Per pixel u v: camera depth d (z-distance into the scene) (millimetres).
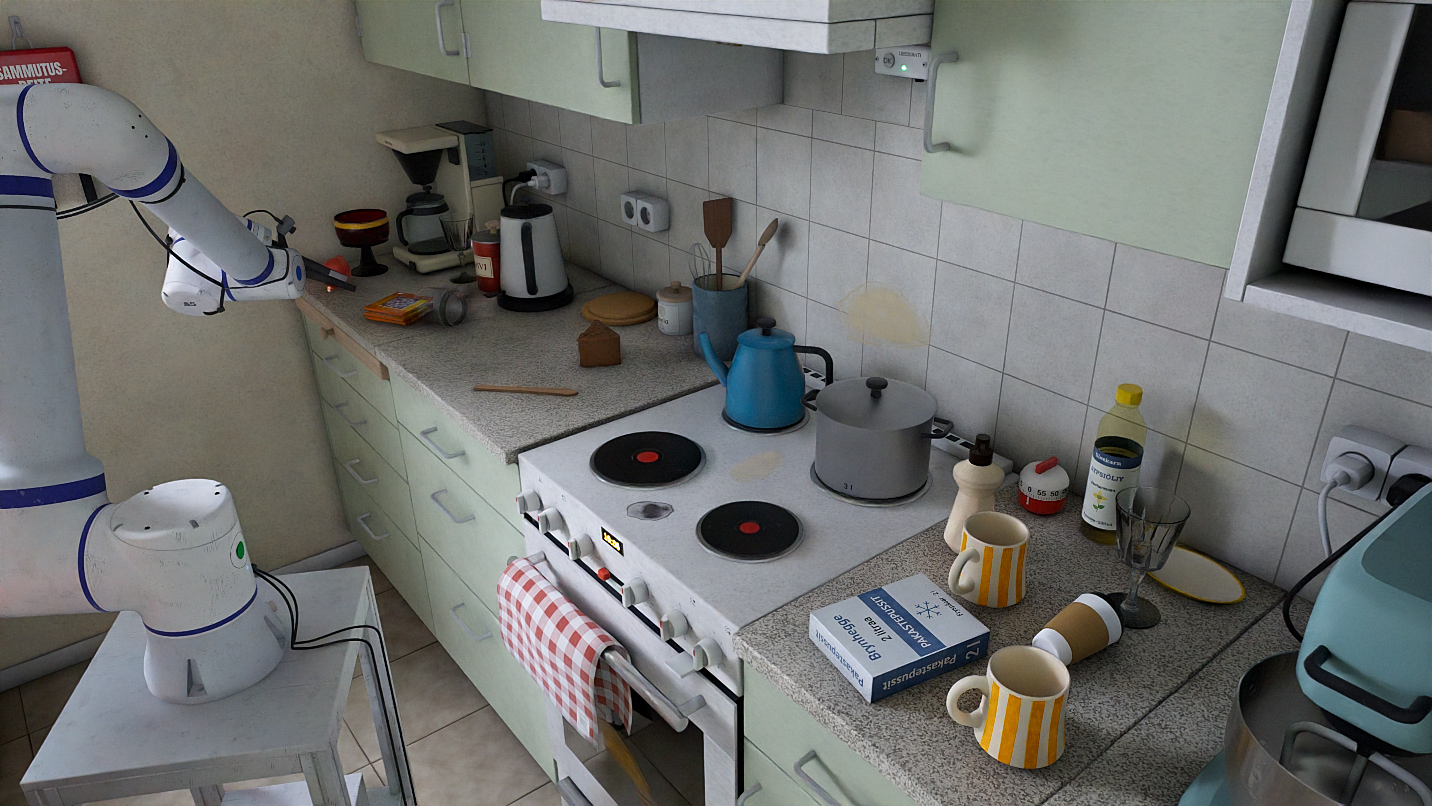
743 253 1962
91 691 1457
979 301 1525
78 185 2166
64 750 1352
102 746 1358
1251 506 1269
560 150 2427
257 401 2578
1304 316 777
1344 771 900
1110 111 928
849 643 1127
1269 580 1278
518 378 1901
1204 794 933
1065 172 984
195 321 2414
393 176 2597
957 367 1600
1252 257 796
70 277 2217
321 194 2497
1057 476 1411
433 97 2590
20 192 1317
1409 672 691
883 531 1418
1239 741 812
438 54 2072
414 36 2143
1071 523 1415
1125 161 930
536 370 1934
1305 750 913
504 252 2205
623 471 1570
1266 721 906
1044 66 969
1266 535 1264
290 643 1548
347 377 2381
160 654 1419
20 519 1332
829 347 1837
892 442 1436
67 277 2213
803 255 1821
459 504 1975
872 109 1585
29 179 1326
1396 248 742
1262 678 885
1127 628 1204
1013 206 1044
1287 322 1167
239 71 2286
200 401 2487
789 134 1757
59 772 1317
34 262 1334
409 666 2486
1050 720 977
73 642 2497
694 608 1303
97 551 1348
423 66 2151
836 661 1145
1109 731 1052
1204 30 840
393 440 2221
